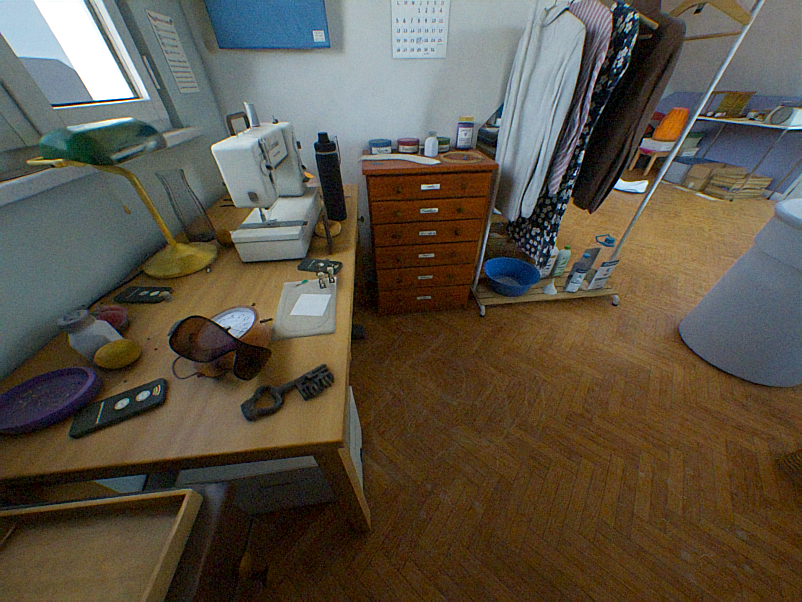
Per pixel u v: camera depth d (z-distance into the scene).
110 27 0.754
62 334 0.548
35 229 0.534
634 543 0.843
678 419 1.143
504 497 0.939
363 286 1.626
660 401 1.206
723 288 1.289
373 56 1.172
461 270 1.471
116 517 0.297
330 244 0.787
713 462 1.015
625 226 2.592
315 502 0.919
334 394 0.437
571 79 0.892
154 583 0.243
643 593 0.762
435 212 1.241
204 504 0.309
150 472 0.461
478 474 0.995
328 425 0.398
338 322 0.565
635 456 1.035
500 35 1.170
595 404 1.199
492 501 0.931
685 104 3.878
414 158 1.186
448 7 1.097
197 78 1.088
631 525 0.877
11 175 0.507
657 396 1.225
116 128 0.551
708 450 1.048
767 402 1.196
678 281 1.898
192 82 1.051
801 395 1.220
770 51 2.786
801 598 0.751
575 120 0.981
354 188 1.250
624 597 0.756
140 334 0.546
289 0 1.003
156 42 0.885
